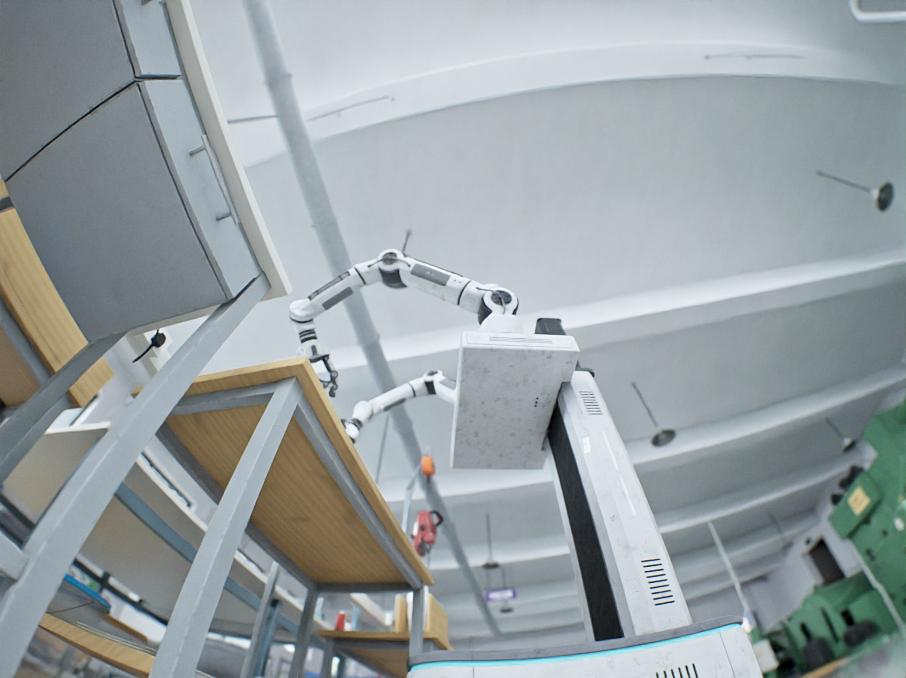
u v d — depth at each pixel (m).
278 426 0.707
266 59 2.274
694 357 4.814
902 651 0.654
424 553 2.293
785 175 3.414
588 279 4.231
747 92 2.991
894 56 2.351
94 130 0.472
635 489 0.750
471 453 1.218
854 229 3.656
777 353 4.779
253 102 3.218
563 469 0.994
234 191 0.697
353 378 4.456
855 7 1.700
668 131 3.311
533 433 1.167
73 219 0.555
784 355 4.800
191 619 0.373
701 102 3.116
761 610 8.921
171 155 0.515
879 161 3.112
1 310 0.702
